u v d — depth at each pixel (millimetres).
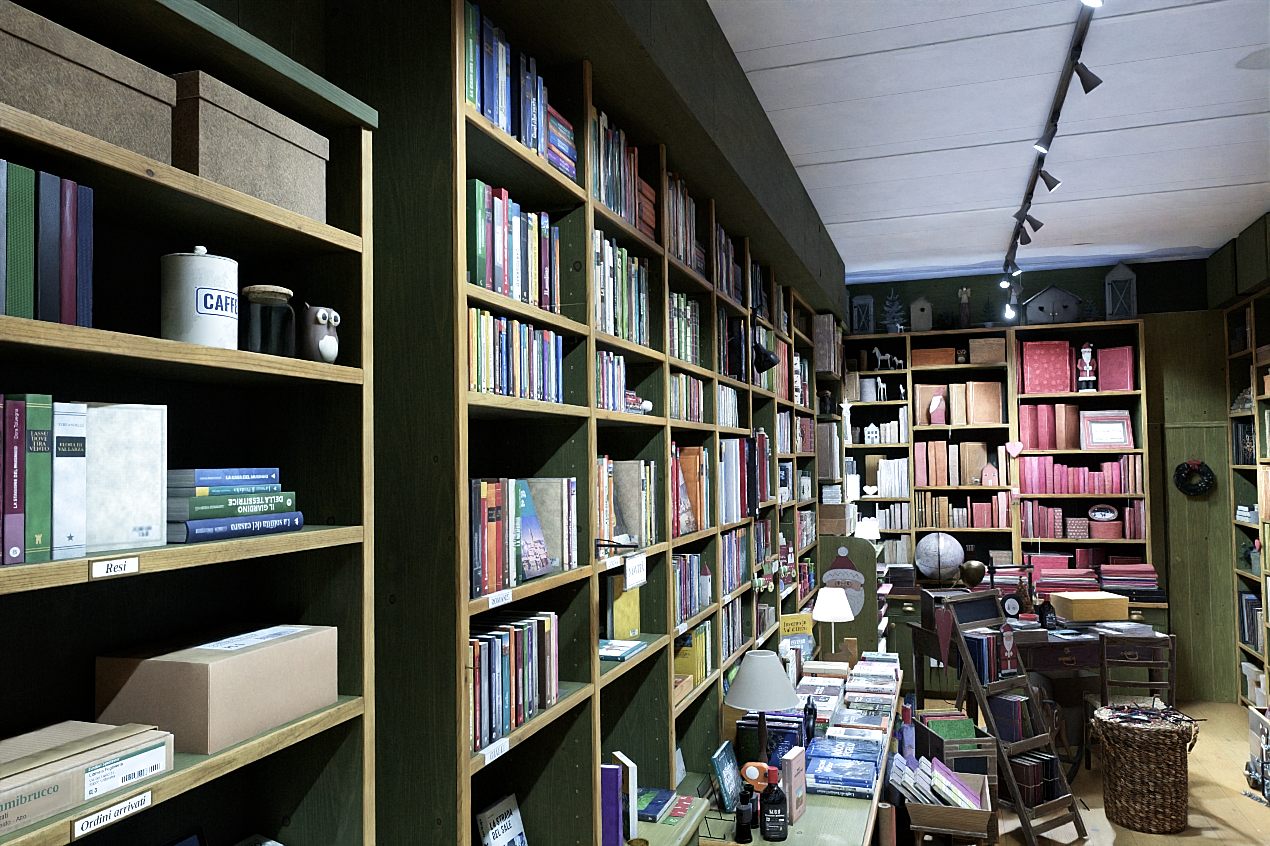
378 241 1773
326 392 1536
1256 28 3184
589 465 2343
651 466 2896
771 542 4895
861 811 3193
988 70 3498
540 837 2358
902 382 7607
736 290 4212
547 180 2180
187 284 1222
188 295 1222
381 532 1752
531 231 2071
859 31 3163
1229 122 4088
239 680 1259
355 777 1497
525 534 2082
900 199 5234
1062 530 7187
